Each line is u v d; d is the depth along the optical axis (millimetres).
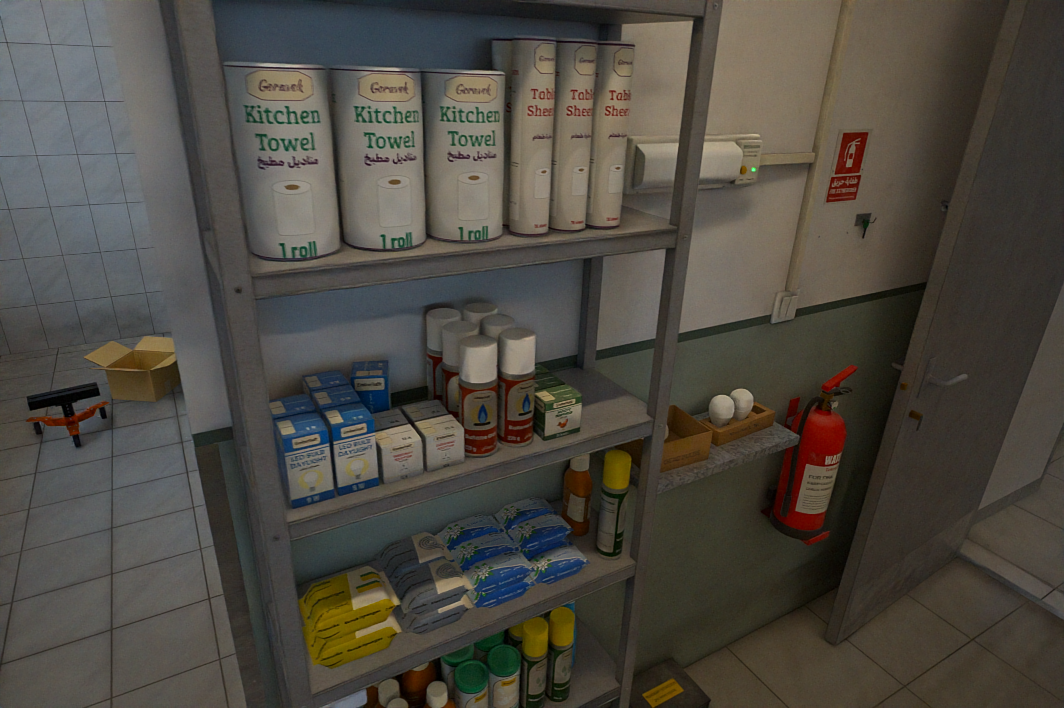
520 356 1052
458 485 1048
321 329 1116
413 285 1172
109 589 2387
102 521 2728
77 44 3776
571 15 997
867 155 1674
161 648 2160
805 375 1897
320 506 951
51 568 2472
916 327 1810
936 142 1803
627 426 1199
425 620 1156
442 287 1202
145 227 4281
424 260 875
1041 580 2613
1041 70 1614
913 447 2016
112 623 2246
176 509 2817
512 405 1086
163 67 873
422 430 1032
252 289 775
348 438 946
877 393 2144
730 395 1610
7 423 3404
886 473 1971
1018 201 1810
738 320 1657
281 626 972
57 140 3890
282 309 1070
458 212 912
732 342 1677
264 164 768
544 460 1123
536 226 973
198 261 981
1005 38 1512
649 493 1298
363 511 974
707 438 1486
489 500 1454
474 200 909
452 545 1306
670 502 1794
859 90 1570
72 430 3184
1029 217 1892
